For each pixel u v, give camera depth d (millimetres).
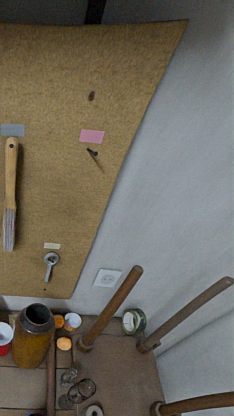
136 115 302
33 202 458
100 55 260
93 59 262
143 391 704
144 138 350
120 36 250
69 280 683
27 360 689
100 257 632
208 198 433
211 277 651
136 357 777
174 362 1149
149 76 273
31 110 303
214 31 270
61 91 284
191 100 313
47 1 253
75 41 252
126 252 602
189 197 434
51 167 383
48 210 473
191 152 365
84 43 253
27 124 320
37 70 269
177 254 582
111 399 690
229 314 830
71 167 379
